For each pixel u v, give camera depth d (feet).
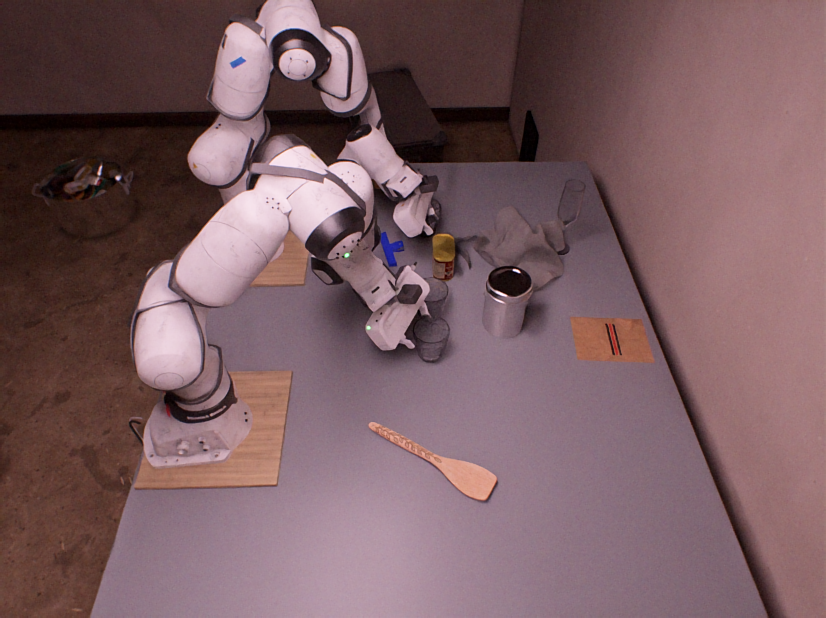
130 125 11.862
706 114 4.588
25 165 10.984
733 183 4.254
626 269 5.236
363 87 4.159
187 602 3.354
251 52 3.740
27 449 7.023
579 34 7.550
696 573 3.481
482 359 4.545
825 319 3.384
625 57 6.115
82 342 8.134
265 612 3.322
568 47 8.022
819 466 3.466
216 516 3.694
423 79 11.455
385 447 4.028
